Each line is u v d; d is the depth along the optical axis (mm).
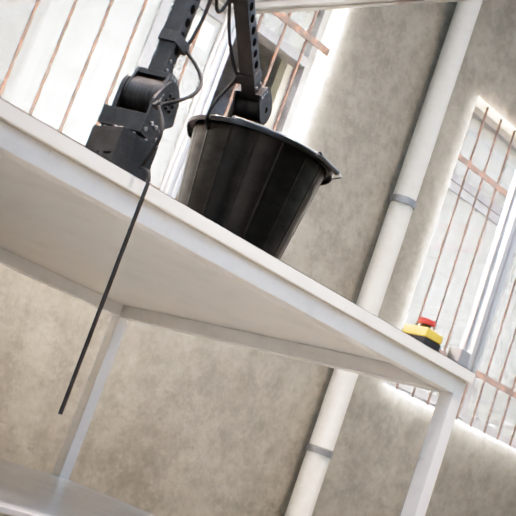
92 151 1835
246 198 2322
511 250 2715
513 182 2750
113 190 1883
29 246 2963
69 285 3358
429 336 2617
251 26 2255
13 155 1748
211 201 2331
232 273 2095
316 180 2414
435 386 2618
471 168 5303
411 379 2719
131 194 1910
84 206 2168
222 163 2335
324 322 2287
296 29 4442
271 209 2341
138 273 2767
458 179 5353
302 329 2738
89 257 2788
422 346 2509
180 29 1991
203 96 3654
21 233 2788
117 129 1892
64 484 3091
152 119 1930
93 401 3467
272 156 2328
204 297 2779
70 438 3439
